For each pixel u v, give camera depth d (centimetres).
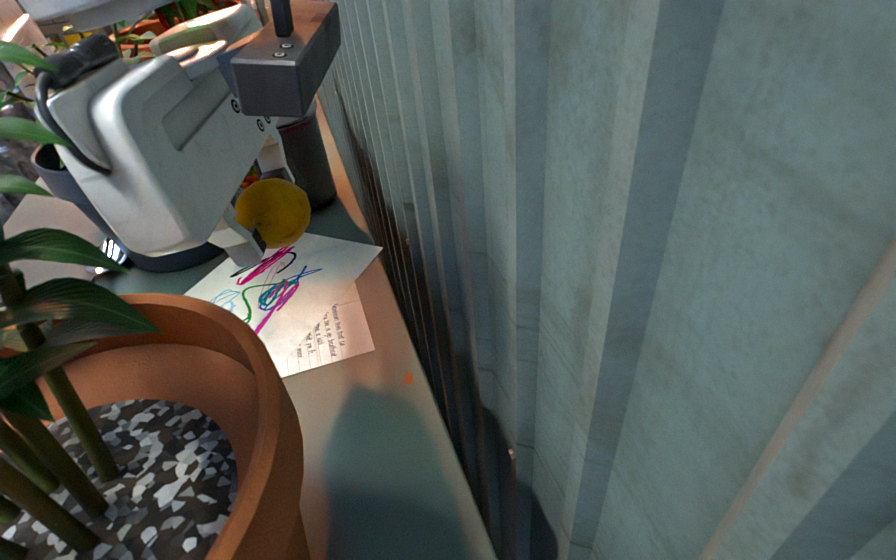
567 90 20.4
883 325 9.5
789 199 12.0
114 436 20.7
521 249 28.2
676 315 17.6
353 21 66.5
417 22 35.9
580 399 25.2
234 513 13.5
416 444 31.7
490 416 53.0
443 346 71.0
